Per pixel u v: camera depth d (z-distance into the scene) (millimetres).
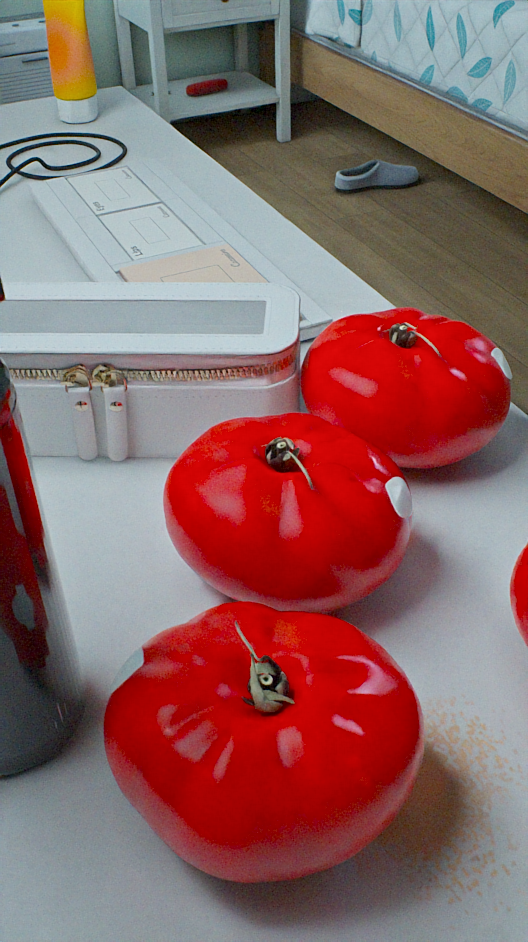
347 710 283
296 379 469
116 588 417
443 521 448
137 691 296
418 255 2423
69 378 457
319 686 288
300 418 407
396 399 435
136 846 318
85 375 456
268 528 362
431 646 387
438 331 463
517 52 2045
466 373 444
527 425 509
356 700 286
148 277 622
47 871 311
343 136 3175
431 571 421
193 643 306
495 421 453
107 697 369
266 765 271
